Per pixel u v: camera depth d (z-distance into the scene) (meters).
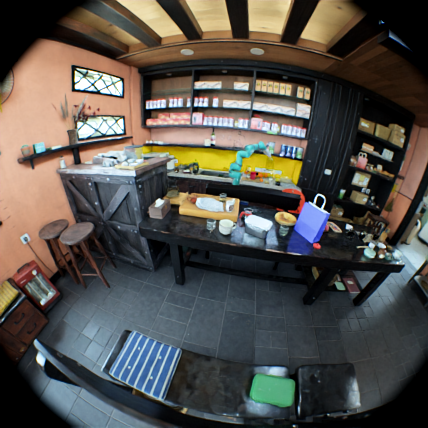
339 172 2.119
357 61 0.905
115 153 1.328
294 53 1.209
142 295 1.385
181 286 1.541
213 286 1.576
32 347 0.616
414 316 0.977
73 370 0.235
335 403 0.388
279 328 1.188
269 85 1.805
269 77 1.862
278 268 1.847
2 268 0.663
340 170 2.096
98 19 0.721
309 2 0.451
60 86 0.900
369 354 0.823
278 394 0.454
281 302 1.428
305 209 1.180
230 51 1.417
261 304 1.410
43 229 1.073
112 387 0.309
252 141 2.510
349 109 1.624
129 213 1.333
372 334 0.981
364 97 1.502
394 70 0.700
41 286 0.974
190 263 1.616
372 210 2.455
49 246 1.133
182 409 0.592
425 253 2.037
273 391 0.469
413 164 1.791
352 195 2.380
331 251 1.049
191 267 1.783
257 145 1.990
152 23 1.045
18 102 0.571
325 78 1.493
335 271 1.097
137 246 1.543
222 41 1.193
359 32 0.530
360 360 0.804
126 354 0.581
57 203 1.271
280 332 1.154
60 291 1.186
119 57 1.354
